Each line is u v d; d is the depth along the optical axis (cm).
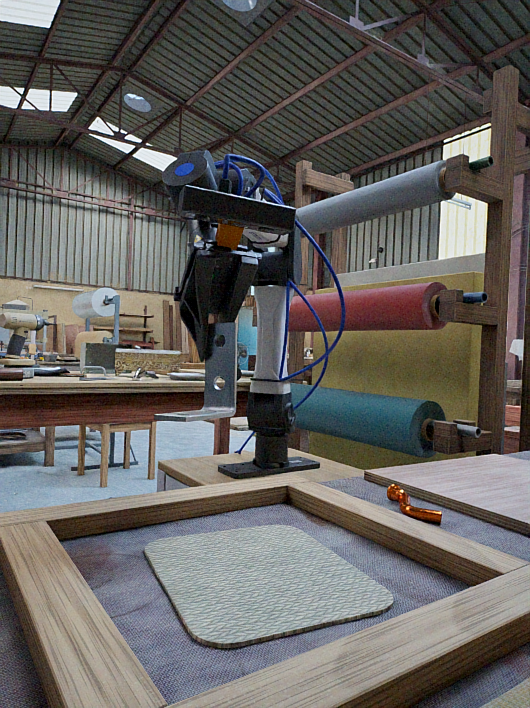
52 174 1298.0
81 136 1214.7
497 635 34.4
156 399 180.3
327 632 37.1
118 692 26.4
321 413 153.8
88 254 1352.8
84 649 30.0
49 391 156.2
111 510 55.3
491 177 131.1
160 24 807.0
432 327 128.1
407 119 897.8
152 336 1451.7
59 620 33.0
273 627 36.8
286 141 1060.0
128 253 1414.1
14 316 164.1
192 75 912.4
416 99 840.8
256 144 1096.5
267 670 28.7
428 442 130.6
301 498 66.0
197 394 189.4
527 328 143.3
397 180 135.1
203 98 973.7
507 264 130.2
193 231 62.7
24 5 714.9
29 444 380.5
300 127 999.0
